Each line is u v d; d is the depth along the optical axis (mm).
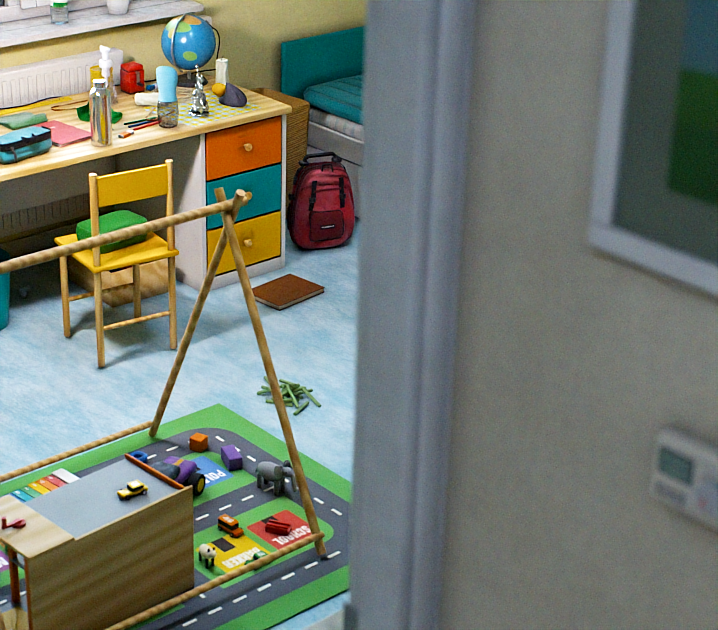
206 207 4035
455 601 2025
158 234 5803
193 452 4650
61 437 4719
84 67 5732
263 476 4446
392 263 1846
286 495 4449
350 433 4793
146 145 5273
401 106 1764
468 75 1759
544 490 1846
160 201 5735
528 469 1857
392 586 2012
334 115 6378
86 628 3787
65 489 3930
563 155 1687
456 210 1828
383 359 1905
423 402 1905
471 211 1815
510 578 1933
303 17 6509
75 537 3737
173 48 5734
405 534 1981
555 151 1694
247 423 4818
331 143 6363
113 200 4921
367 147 1844
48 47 5738
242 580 4068
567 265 1725
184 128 5392
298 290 5688
